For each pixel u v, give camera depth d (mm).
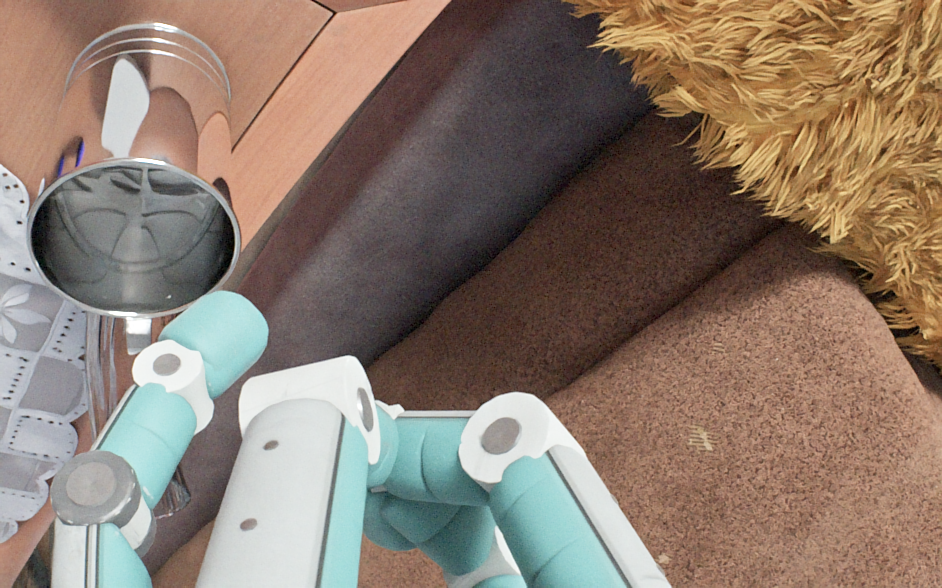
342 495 87
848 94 373
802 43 353
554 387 666
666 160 650
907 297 495
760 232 584
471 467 116
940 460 437
